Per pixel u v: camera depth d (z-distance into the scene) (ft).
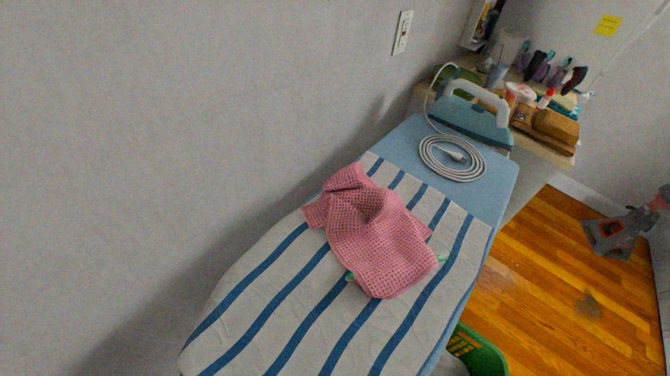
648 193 5.013
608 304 4.286
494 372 2.935
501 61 3.665
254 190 1.679
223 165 1.341
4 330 0.798
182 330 1.828
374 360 1.094
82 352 1.151
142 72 0.788
